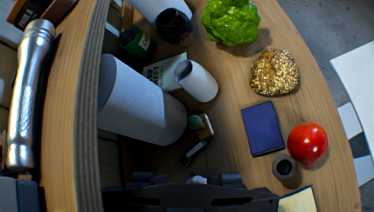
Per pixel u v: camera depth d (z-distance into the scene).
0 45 0.219
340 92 1.037
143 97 0.332
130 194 0.137
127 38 0.583
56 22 0.207
